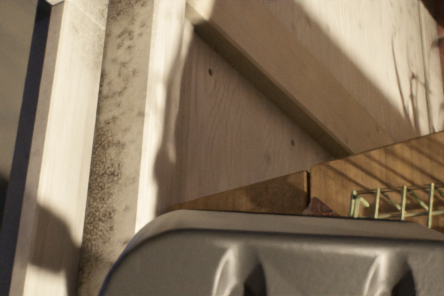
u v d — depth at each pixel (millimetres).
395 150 651
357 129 1173
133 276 97
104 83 816
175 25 841
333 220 118
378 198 587
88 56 813
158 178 757
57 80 768
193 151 871
